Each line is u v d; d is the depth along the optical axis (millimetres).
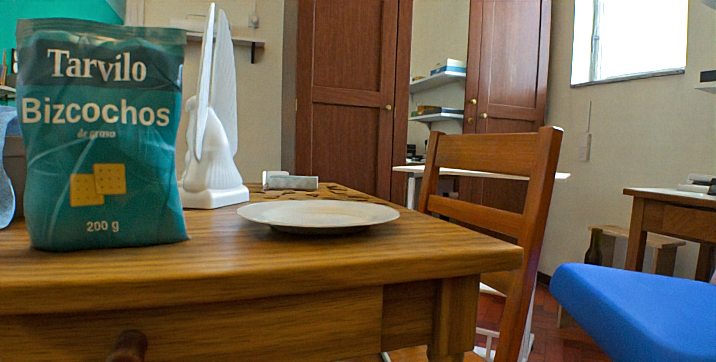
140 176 326
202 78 536
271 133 2373
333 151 1935
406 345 413
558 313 1903
